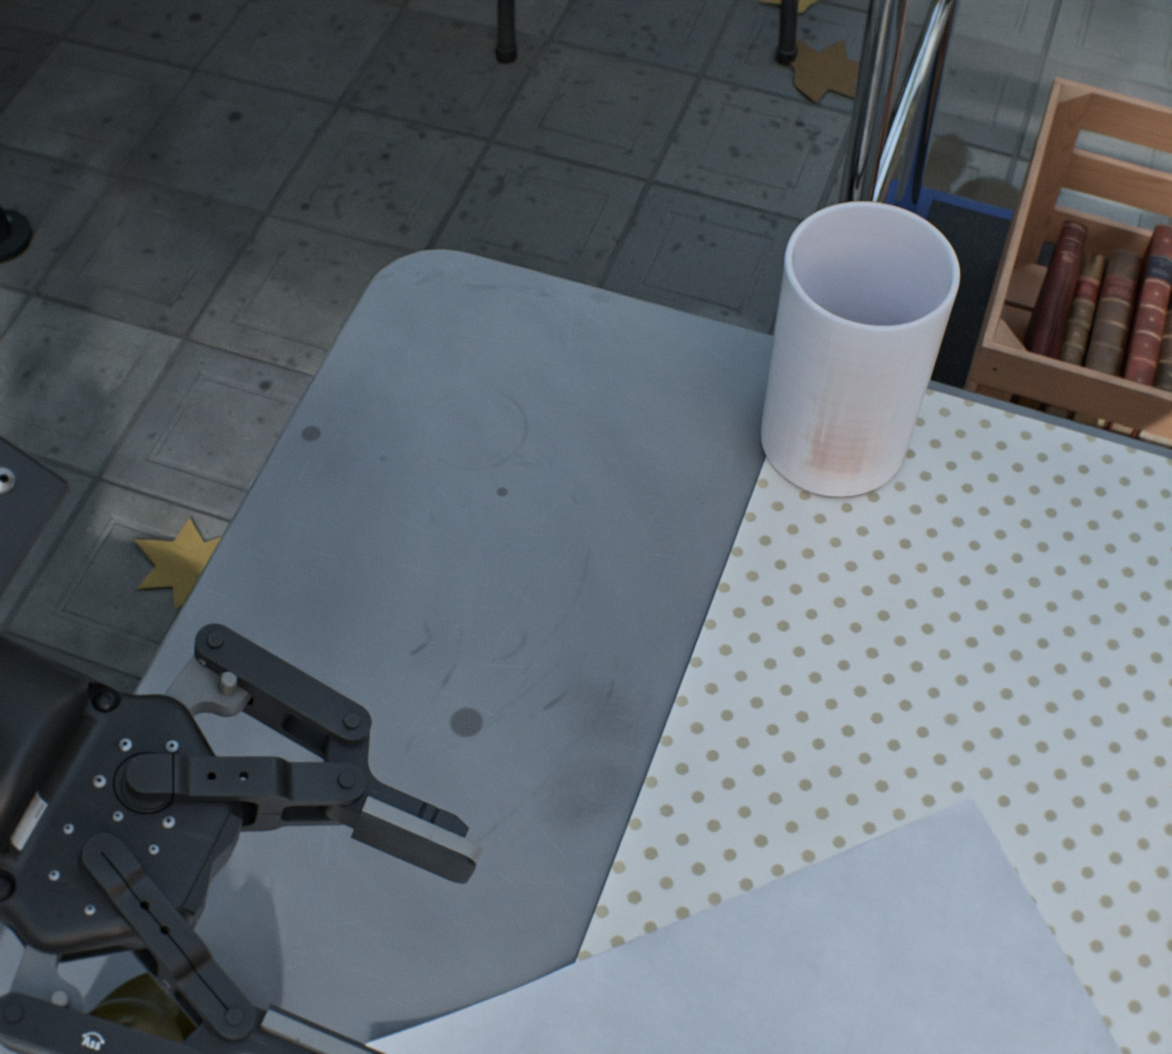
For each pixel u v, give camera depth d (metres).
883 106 1.064
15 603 1.614
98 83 2.028
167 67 2.044
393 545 0.779
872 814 0.702
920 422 0.817
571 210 1.906
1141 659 0.744
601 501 0.793
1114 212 1.914
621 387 0.831
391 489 0.797
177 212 1.904
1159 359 1.395
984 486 0.796
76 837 0.454
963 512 0.788
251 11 2.103
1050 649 0.747
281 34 2.077
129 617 1.605
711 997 0.658
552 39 2.077
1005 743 0.721
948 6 1.386
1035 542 0.779
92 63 2.049
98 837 0.447
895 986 0.660
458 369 0.837
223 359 1.783
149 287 1.840
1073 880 0.685
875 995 0.658
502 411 0.823
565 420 0.820
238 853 0.694
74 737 0.464
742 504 0.793
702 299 1.833
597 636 0.753
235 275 1.849
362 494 0.795
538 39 2.072
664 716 0.731
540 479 0.800
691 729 0.724
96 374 1.771
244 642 0.493
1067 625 0.754
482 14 2.099
